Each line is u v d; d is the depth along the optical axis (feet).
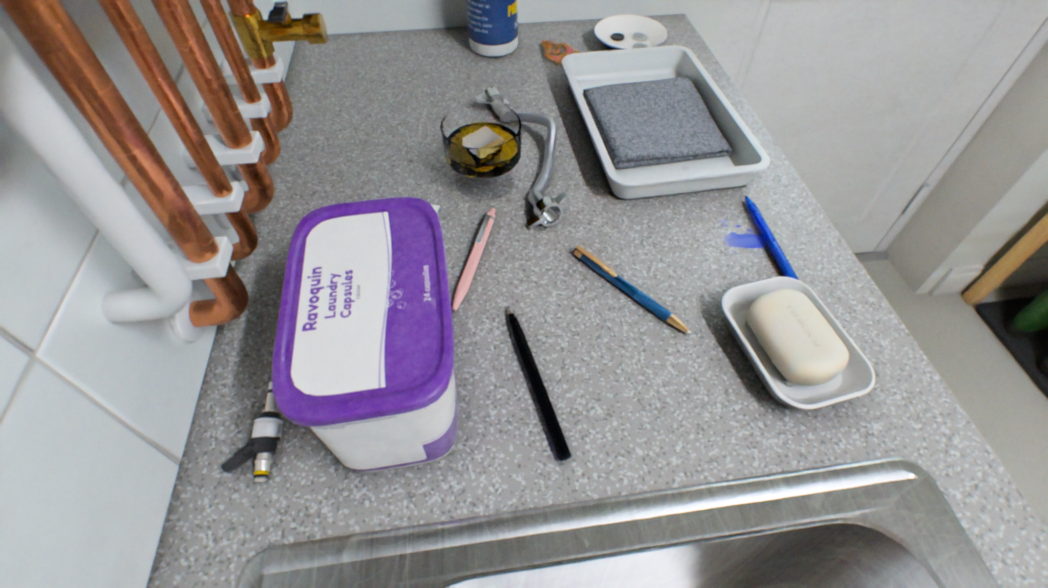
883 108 4.273
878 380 1.481
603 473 1.312
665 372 1.491
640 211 1.900
